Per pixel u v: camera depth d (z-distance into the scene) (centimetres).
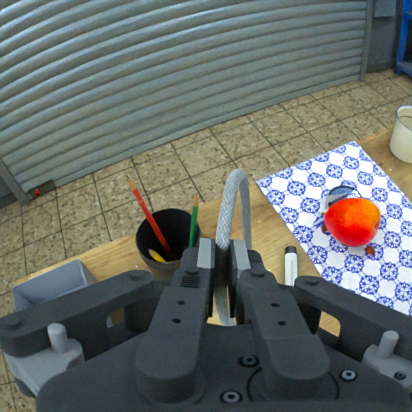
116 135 182.6
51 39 127.2
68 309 8.6
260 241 50.4
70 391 5.6
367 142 61.1
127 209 173.8
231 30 164.8
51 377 6.1
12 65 126.4
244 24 163.1
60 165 179.7
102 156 188.2
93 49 141.2
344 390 5.9
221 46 169.6
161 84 171.2
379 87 221.1
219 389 6.2
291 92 213.0
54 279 44.2
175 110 188.0
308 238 49.6
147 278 11.1
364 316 8.8
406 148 54.4
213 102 193.8
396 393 5.5
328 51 197.8
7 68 126.0
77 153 179.1
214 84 186.4
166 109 184.2
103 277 49.2
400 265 44.5
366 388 5.9
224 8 152.5
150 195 178.0
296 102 215.3
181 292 9.3
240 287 11.5
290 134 196.1
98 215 173.4
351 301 9.7
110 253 51.8
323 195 54.3
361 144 60.9
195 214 39.4
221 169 184.1
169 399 5.6
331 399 5.7
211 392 6.1
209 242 15.2
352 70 218.3
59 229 170.3
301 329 7.5
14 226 175.1
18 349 6.9
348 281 44.4
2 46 116.4
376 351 8.1
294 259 46.1
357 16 183.0
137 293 10.4
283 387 5.6
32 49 125.9
